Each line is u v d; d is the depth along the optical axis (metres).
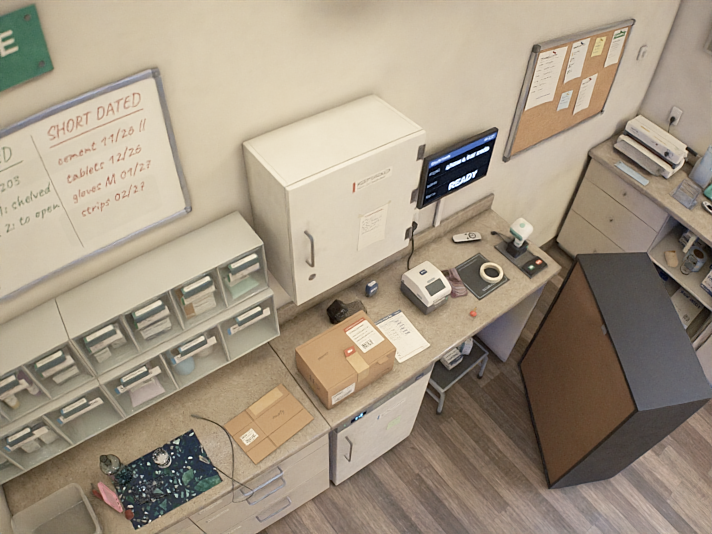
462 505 2.436
